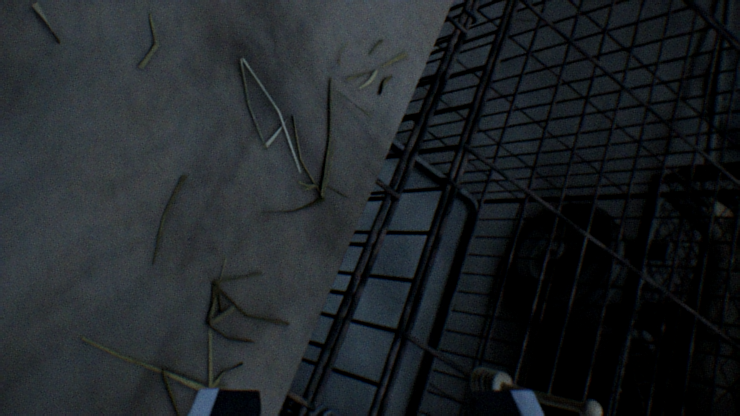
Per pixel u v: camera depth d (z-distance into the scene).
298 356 0.455
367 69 0.522
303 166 0.481
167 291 0.424
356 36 0.523
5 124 0.400
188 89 0.454
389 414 1.346
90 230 0.410
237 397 0.166
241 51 0.476
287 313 0.457
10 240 0.390
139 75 0.441
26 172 0.400
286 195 0.472
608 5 0.848
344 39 0.517
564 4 1.808
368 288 1.376
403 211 1.447
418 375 1.384
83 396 0.393
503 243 1.571
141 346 0.411
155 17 0.453
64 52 0.422
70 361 0.393
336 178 0.492
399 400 1.361
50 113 0.412
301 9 0.505
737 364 1.145
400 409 1.359
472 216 1.504
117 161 0.425
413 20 0.550
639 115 1.859
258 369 0.441
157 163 0.436
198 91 0.457
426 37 0.553
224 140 0.459
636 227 1.775
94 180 0.416
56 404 0.386
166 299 0.423
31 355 0.384
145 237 0.424
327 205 0.485
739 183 0.751
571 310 1.360
